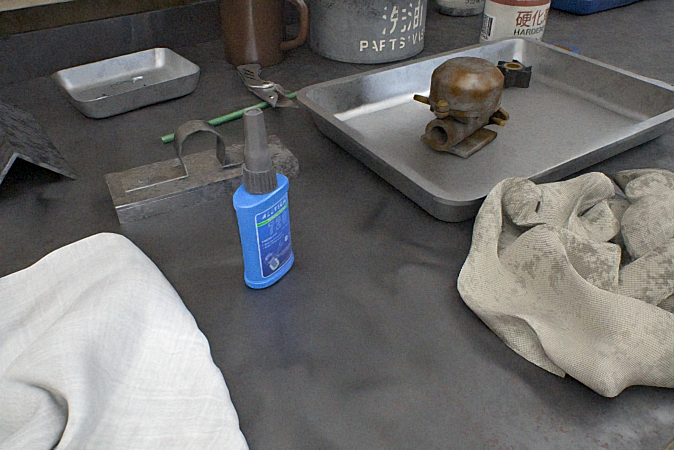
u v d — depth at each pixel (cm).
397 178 39.4
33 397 23.6
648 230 30.5
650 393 26.4
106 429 24.7
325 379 27.2
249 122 27.1
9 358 28.3
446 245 35.8
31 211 39.3
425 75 54.5
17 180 42.8
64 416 23.4
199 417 24.5
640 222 30.8
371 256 34.9
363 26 60.3
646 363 25.0
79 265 32.8
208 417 24.4
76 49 61.1
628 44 67.8
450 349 28.7
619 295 26.7
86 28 60.6
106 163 44.8
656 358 25.1
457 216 36.5
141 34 64.5
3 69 57.9
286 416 25.5
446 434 24.7
